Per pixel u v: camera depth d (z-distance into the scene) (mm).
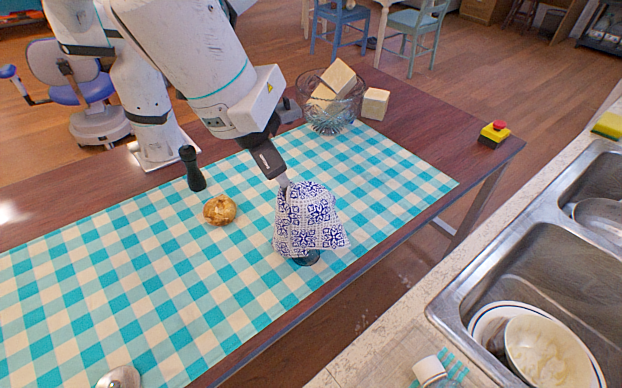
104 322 661
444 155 1082
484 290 752
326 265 770
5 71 1795
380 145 1109
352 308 1513
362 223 864
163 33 325
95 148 2283
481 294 757
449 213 1950
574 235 686
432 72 3298
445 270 612
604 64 3566
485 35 4088
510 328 673
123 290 711
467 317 746
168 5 309
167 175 974
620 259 641
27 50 1705
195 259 771
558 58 3645
